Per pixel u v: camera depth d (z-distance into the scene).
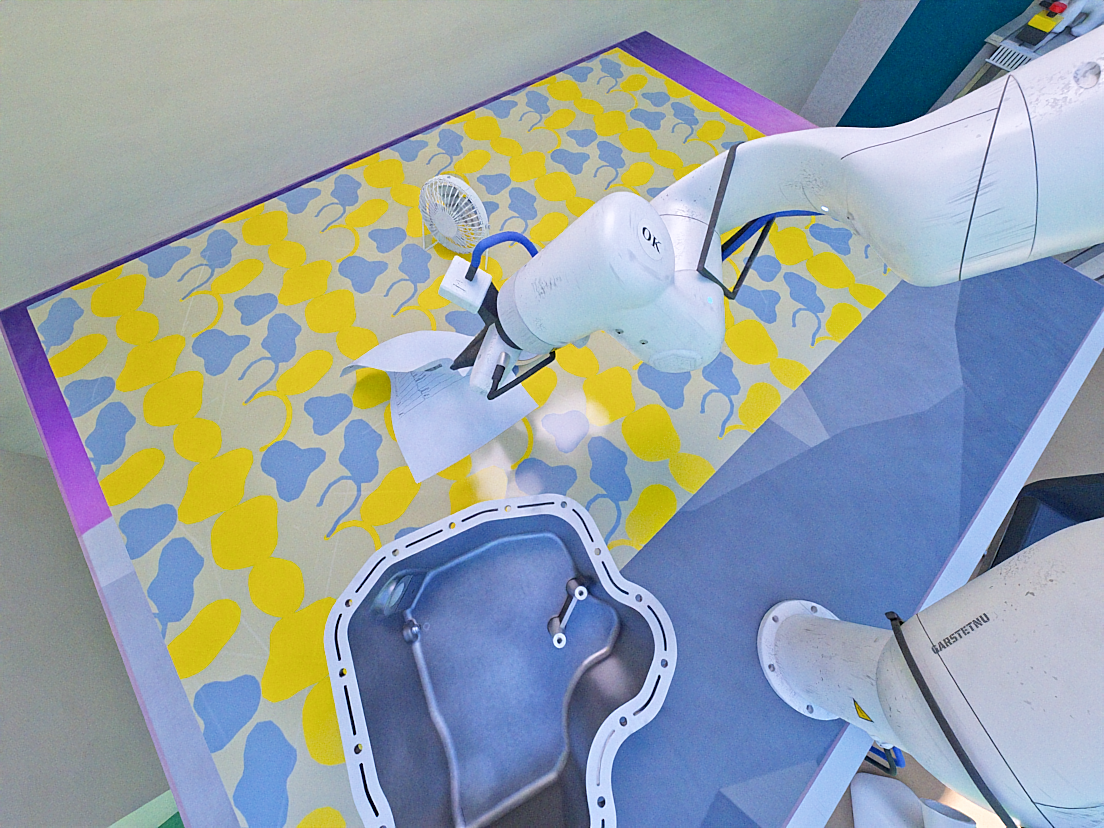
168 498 0.489
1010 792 0.168
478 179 0.766
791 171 0.220
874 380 0.603
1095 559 0.160
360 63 0.756
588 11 0.973
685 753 0.402
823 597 0.469
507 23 0.873
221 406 0.544
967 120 0.150
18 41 0.509
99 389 0.548
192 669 0.416
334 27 0.694
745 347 0.619
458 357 0.453
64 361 0.565
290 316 0.612
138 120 0.627
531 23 0.906
